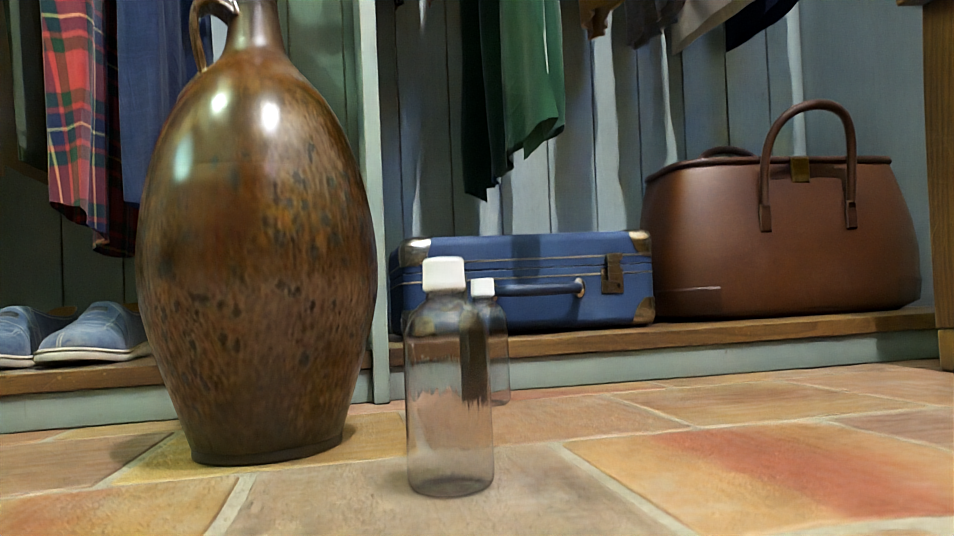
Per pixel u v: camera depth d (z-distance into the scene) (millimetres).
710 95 1582
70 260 1322
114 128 1057
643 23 1370
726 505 376
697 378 953
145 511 434
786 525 339
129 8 877
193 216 515
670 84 1564
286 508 421
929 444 501
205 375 529
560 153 1511
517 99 1001
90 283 1327
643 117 1550
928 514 351
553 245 1049
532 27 938
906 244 1193
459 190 1466
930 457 459
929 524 339
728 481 424
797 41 1628
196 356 526
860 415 624
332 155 571
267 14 610
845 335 1010
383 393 859
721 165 1171
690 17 1426
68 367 873
